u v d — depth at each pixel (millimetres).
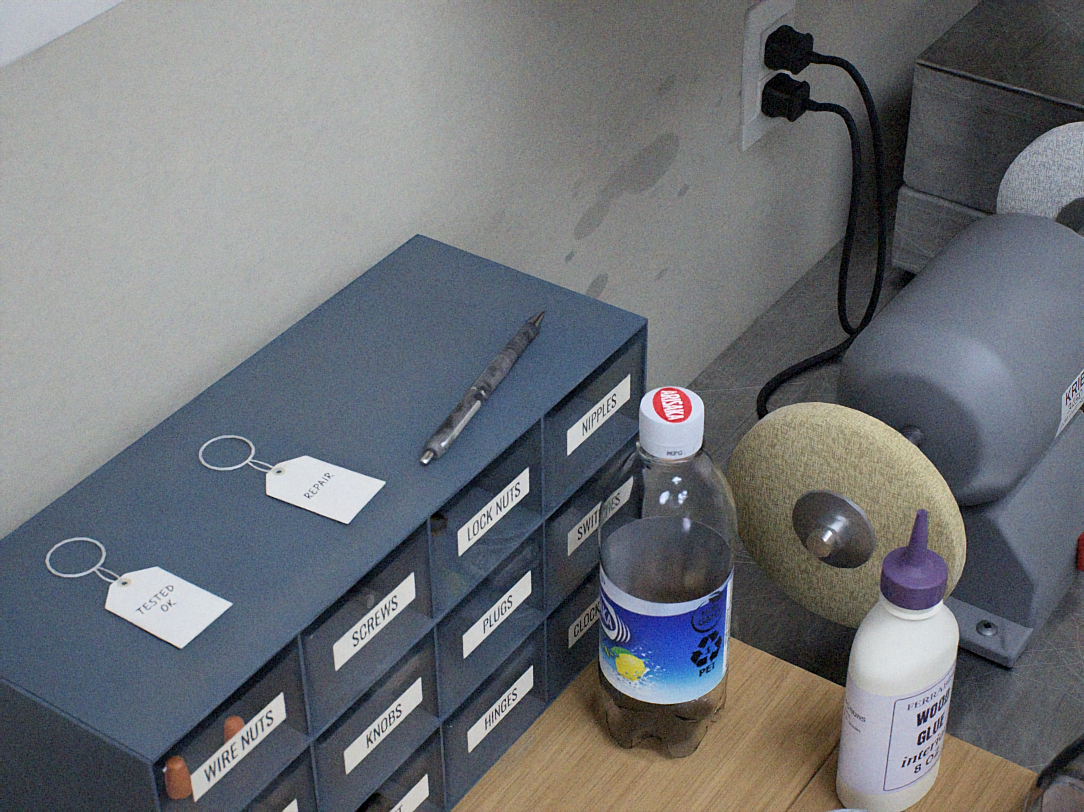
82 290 957
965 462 1235
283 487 967
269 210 1057
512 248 1281
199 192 1004
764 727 1127
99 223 951
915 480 1124
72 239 939
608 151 1344
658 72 1365
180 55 958
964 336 1218
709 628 1054
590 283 1386
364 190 1123
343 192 1107
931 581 994
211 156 1003
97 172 938
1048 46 1562
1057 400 1245
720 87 1451
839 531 1164
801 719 1132
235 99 1003
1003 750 1247
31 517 981
